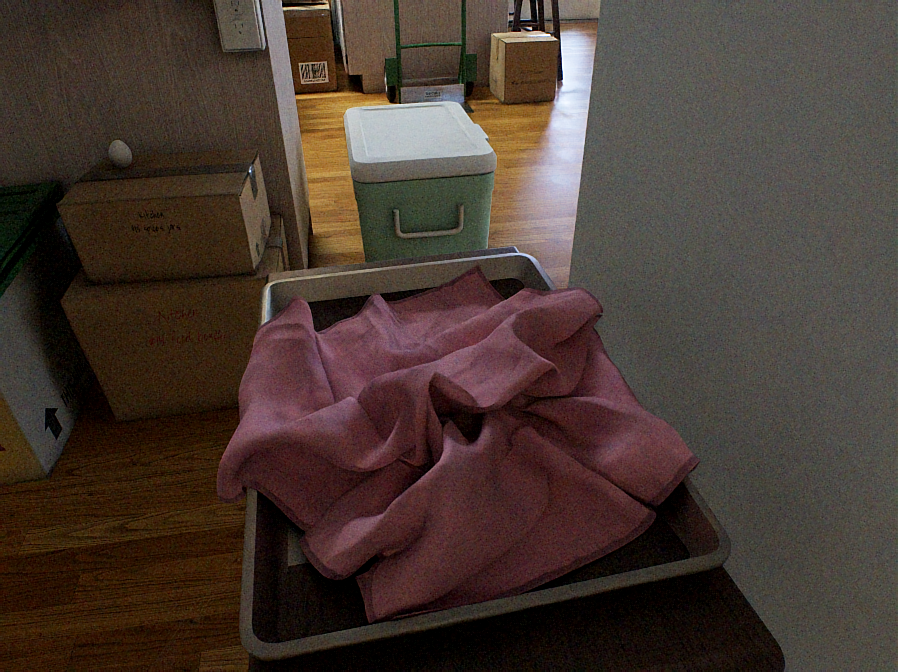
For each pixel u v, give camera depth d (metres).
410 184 1.546
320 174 2.515
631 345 0.625
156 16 1.169
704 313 0.485
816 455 0.376
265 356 0.423
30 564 1.028
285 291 0.519
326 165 2.601
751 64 0.394
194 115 1.285
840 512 0.360
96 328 1.174
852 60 0.315
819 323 0.362
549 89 3.355
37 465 1.165
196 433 1.286
